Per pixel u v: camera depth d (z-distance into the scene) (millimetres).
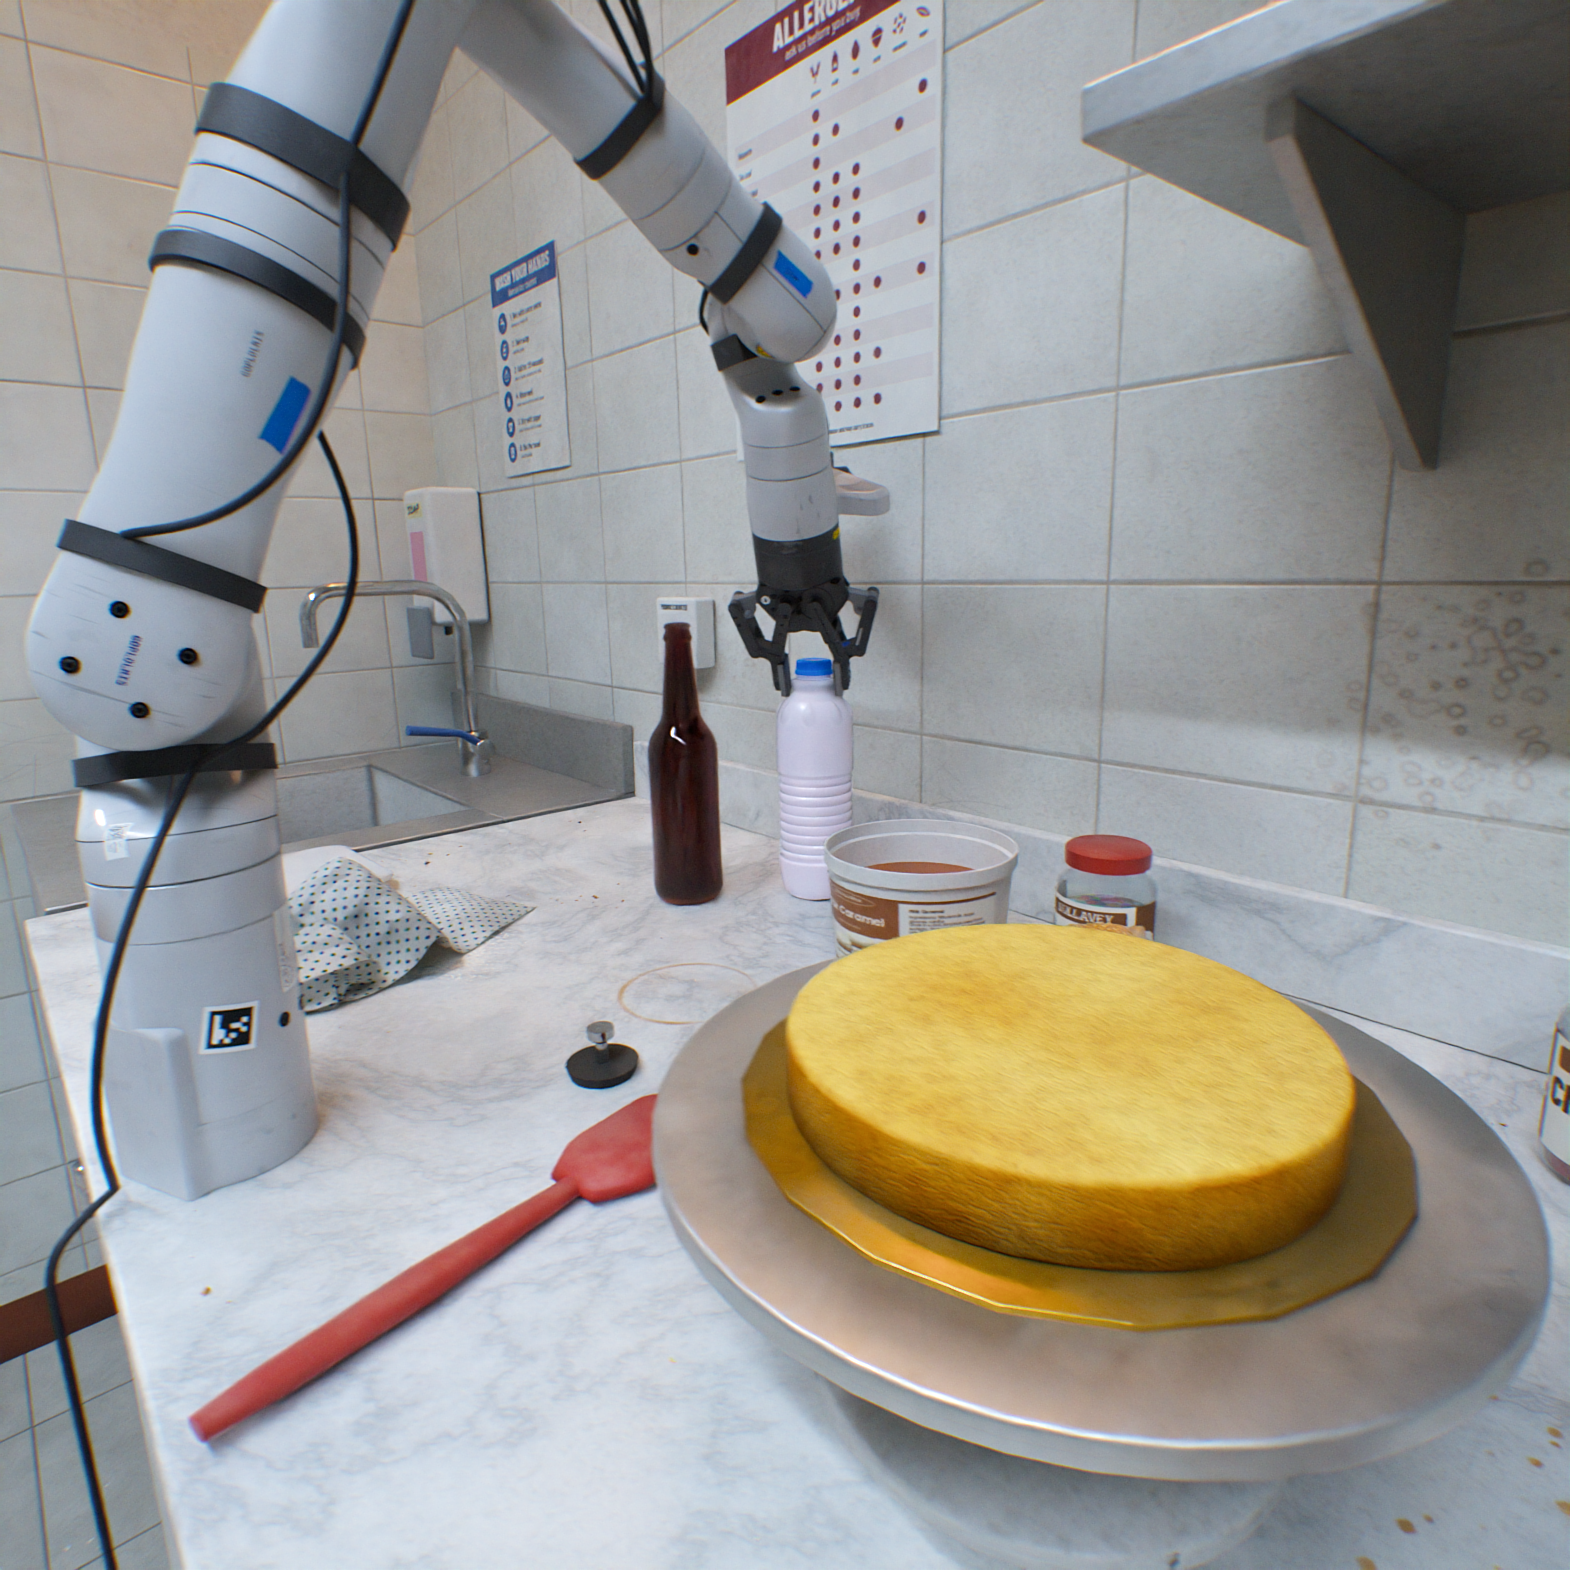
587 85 562
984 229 824
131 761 481
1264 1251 279
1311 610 674
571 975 775
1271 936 711
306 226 443
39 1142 1517
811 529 777
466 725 1531
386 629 1751
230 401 444
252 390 448
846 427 974
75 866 1100
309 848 1151
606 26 1178
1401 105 427
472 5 475
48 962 825
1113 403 760
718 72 1041
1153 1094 309
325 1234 477
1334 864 689
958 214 841
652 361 1213
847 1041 349
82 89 1368
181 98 1443
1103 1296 266
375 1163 534
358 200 452
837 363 970
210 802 503
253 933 509
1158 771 780
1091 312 763
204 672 460
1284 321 658
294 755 1680
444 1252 442
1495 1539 317
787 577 801
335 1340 393
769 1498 337
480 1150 544
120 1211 498
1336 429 645
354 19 437
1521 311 563
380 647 1749
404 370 1707
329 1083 619
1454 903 636
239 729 536
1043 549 829
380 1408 377
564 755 1512
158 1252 467
